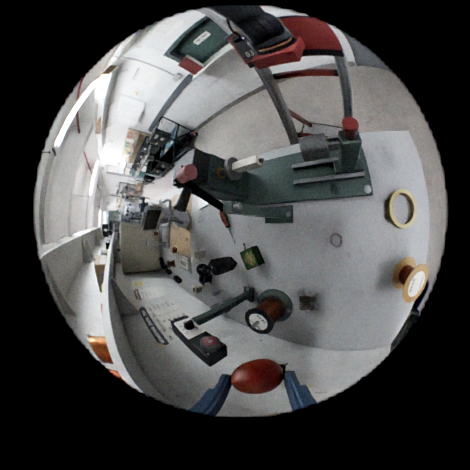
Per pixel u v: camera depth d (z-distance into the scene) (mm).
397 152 172
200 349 152
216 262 436
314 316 287
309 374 142
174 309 497
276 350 279
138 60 622
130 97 1246
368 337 148
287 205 391
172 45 609
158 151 3129
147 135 2408
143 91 1251
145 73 921
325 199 321
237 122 1849
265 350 285
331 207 309
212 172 339
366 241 238
